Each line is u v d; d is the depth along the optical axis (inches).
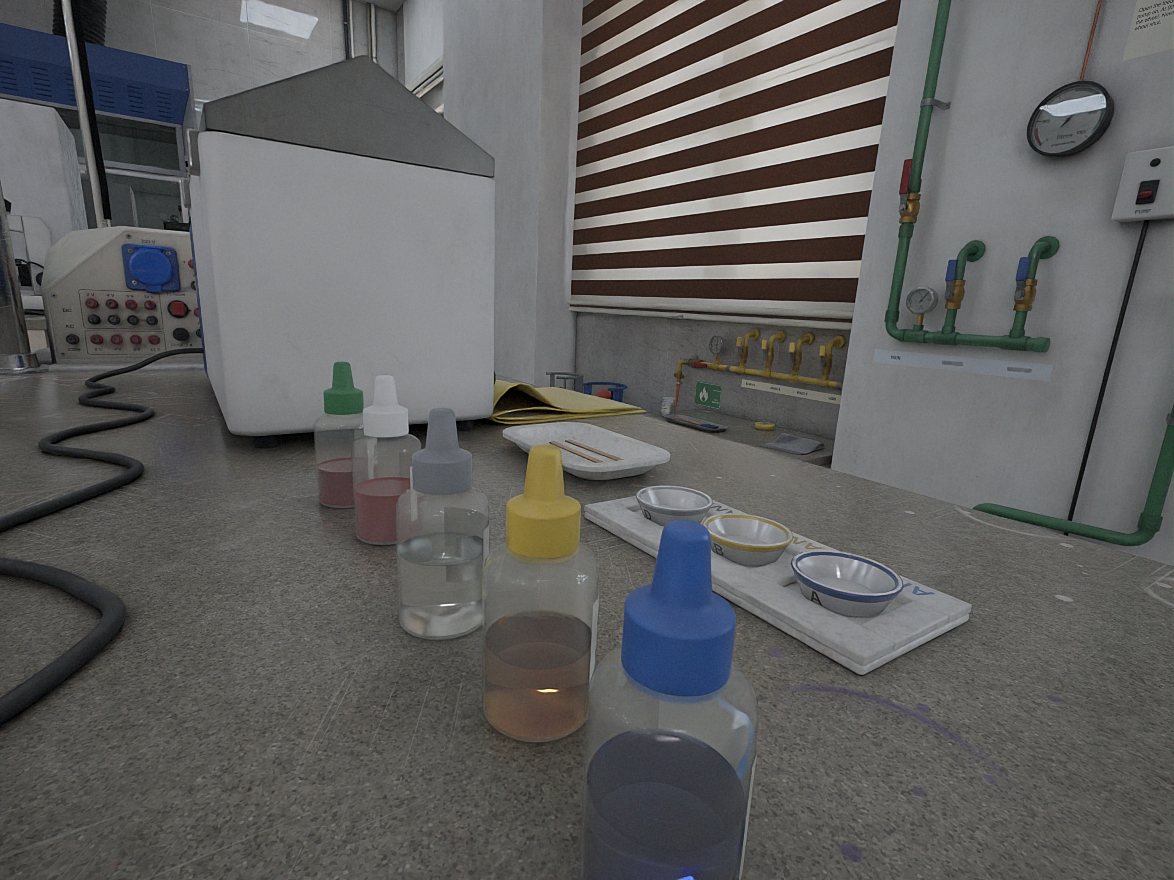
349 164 17.00
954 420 57.61
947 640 9.00
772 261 82.17
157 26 171.67
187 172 158.29
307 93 16.23
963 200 55.30
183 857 5.10
